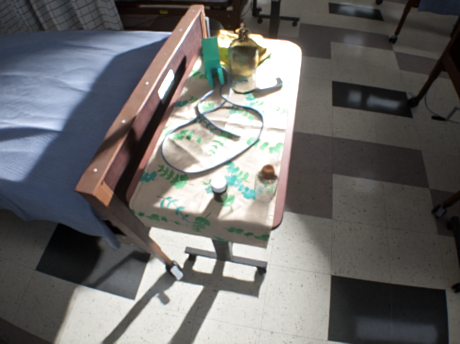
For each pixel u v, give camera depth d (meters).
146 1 1.816
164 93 0.856
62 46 1.113
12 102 0.925
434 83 2.062
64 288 1.225
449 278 1.222
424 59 2.254
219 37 0.925
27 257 1.306
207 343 1.105
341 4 2.835
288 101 0.783
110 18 1.769
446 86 2.045
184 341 1.109
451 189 1.506
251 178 0.636
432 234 1.355
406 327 1.112
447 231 1.361
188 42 0.986
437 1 1.954
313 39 2.397
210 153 0.679
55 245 1.347
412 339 1.081
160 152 0.683
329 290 1.220
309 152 1.670
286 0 2.871
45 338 1.089
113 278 1.258
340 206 1.461
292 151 1.676
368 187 1.525
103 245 1.351
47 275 1.257
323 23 2.572
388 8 2.821
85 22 1.702
